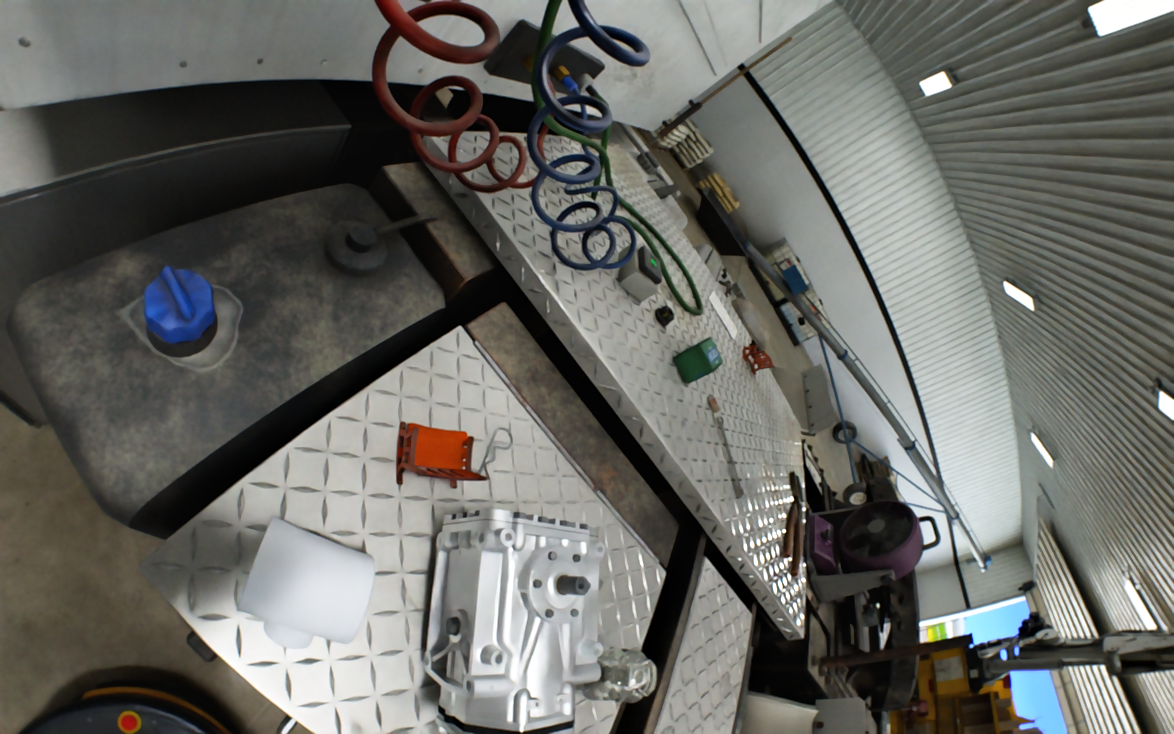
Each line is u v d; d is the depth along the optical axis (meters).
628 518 0.671
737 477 0.828
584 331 0.634
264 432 0.348
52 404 0.172
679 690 0.527
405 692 0.311
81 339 0.200
